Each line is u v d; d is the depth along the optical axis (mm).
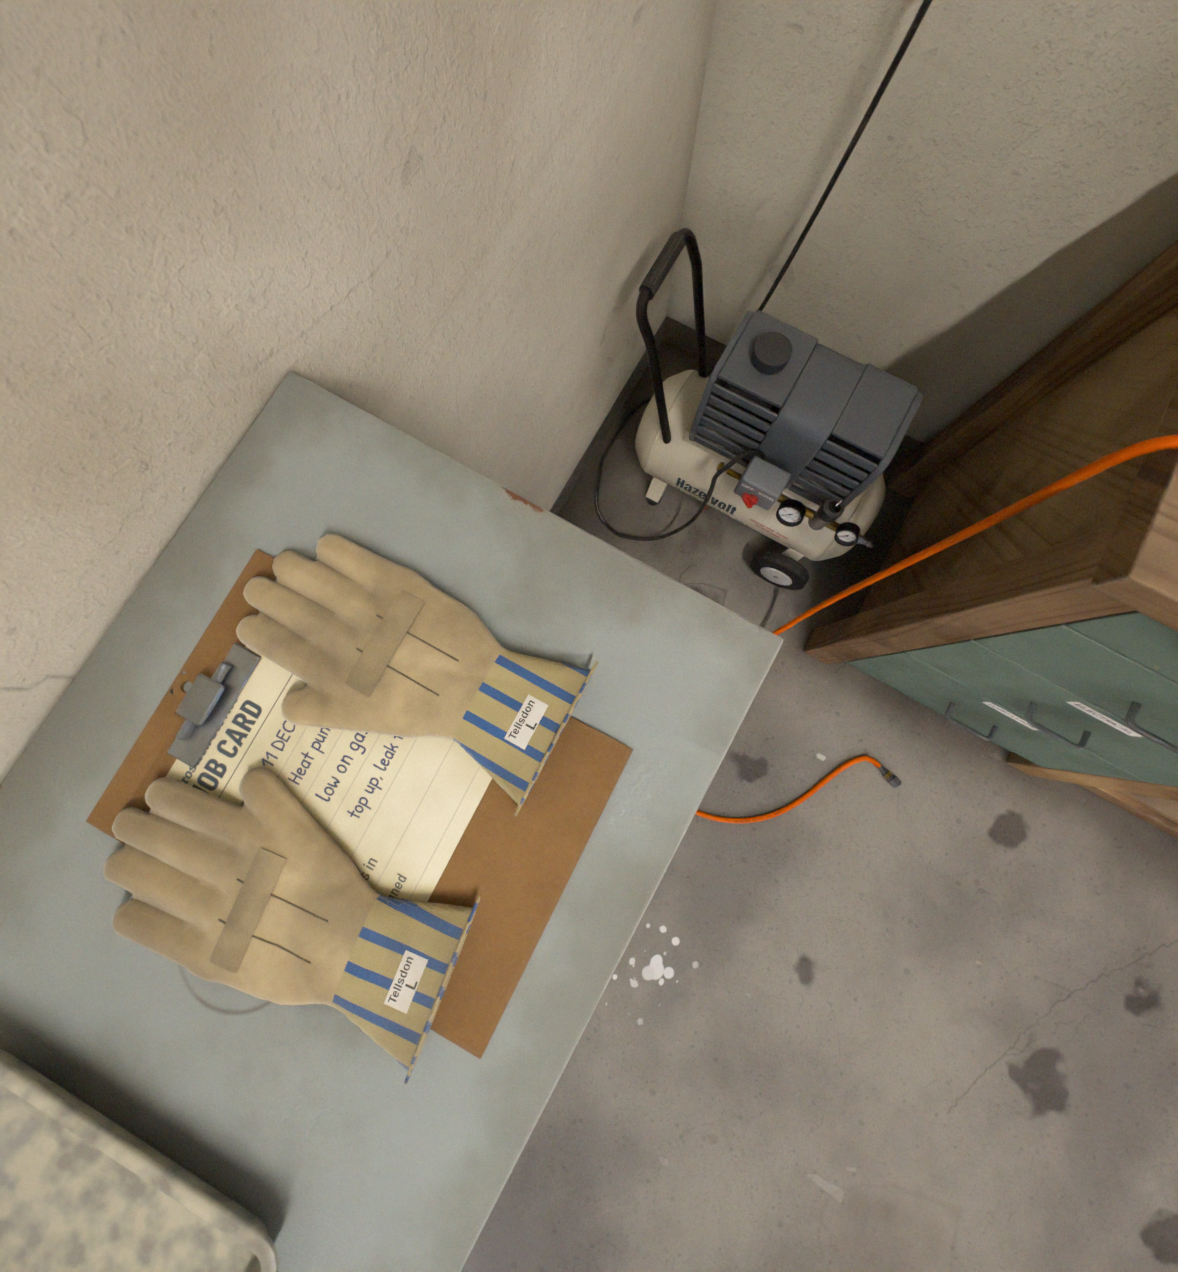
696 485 1186
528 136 547
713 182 1017
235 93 302
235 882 346
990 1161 1185
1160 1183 1174
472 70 442
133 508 368
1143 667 653
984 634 784
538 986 352
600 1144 1200
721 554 1404
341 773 371
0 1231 332
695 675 382
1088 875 1272
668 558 1404
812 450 914
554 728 356
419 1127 340
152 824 355
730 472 1024
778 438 931
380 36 359
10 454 291
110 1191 335
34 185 249
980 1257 1157
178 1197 310
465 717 358
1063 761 1094
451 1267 329
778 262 1097
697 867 1287
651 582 393
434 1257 329
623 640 386
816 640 1304
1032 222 816
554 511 1367
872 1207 1174
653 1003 1242
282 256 374
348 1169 337
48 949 360
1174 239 749
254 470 410
